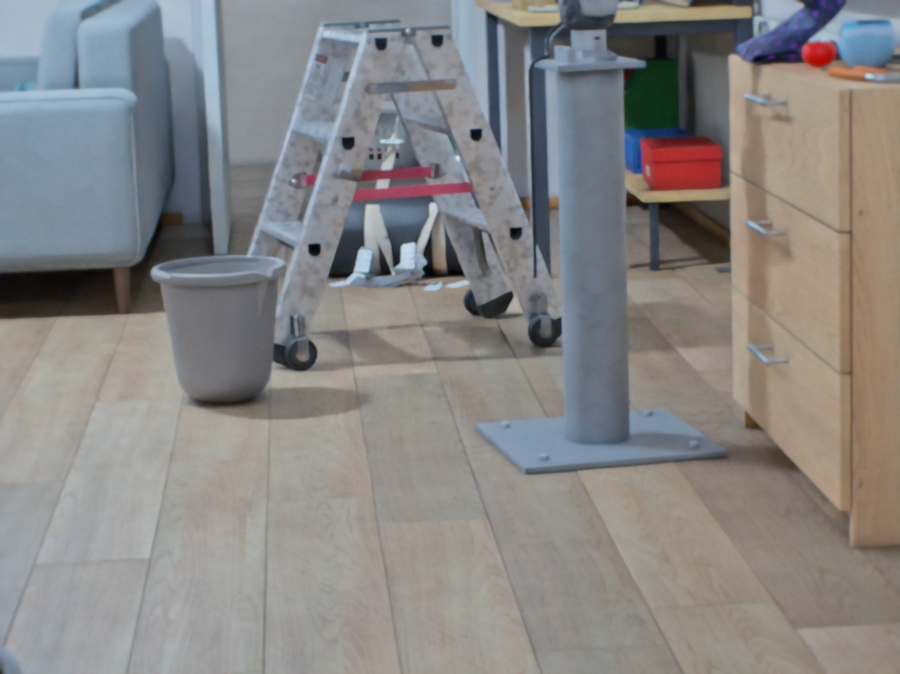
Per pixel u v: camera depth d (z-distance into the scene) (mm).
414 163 9493
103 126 6020
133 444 4638
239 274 4860
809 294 3864
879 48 3907
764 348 4180
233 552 3824
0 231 6054
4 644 3378
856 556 3677
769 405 4239
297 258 5328
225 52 9649
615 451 4384
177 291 4900
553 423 4640
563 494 4128
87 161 6032
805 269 3886
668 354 5372
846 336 3663
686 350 5412
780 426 4150
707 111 7339
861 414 3686
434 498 4130
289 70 9681
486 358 5399
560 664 3203
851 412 3691
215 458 4494
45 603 3575
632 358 5339
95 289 6615
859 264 3642
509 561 3717
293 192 5704
